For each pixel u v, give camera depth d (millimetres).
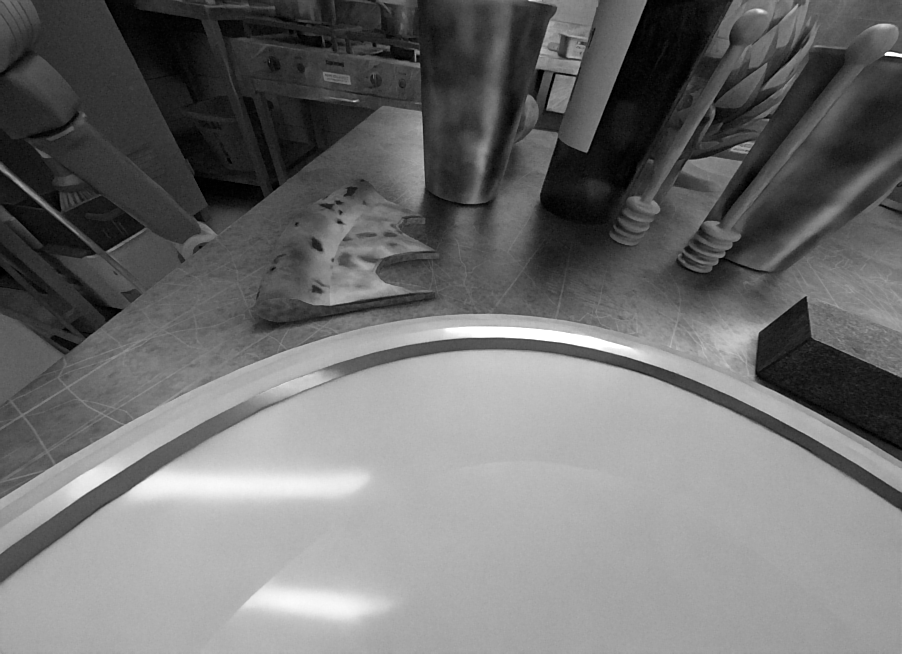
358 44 1529
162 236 493
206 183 1964
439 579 71
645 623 69
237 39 1218
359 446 85
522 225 205
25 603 55
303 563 70
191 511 69
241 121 1399
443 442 90
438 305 142
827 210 162
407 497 82
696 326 152
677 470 92
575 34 1533
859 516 83
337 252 153
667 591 74
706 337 147
